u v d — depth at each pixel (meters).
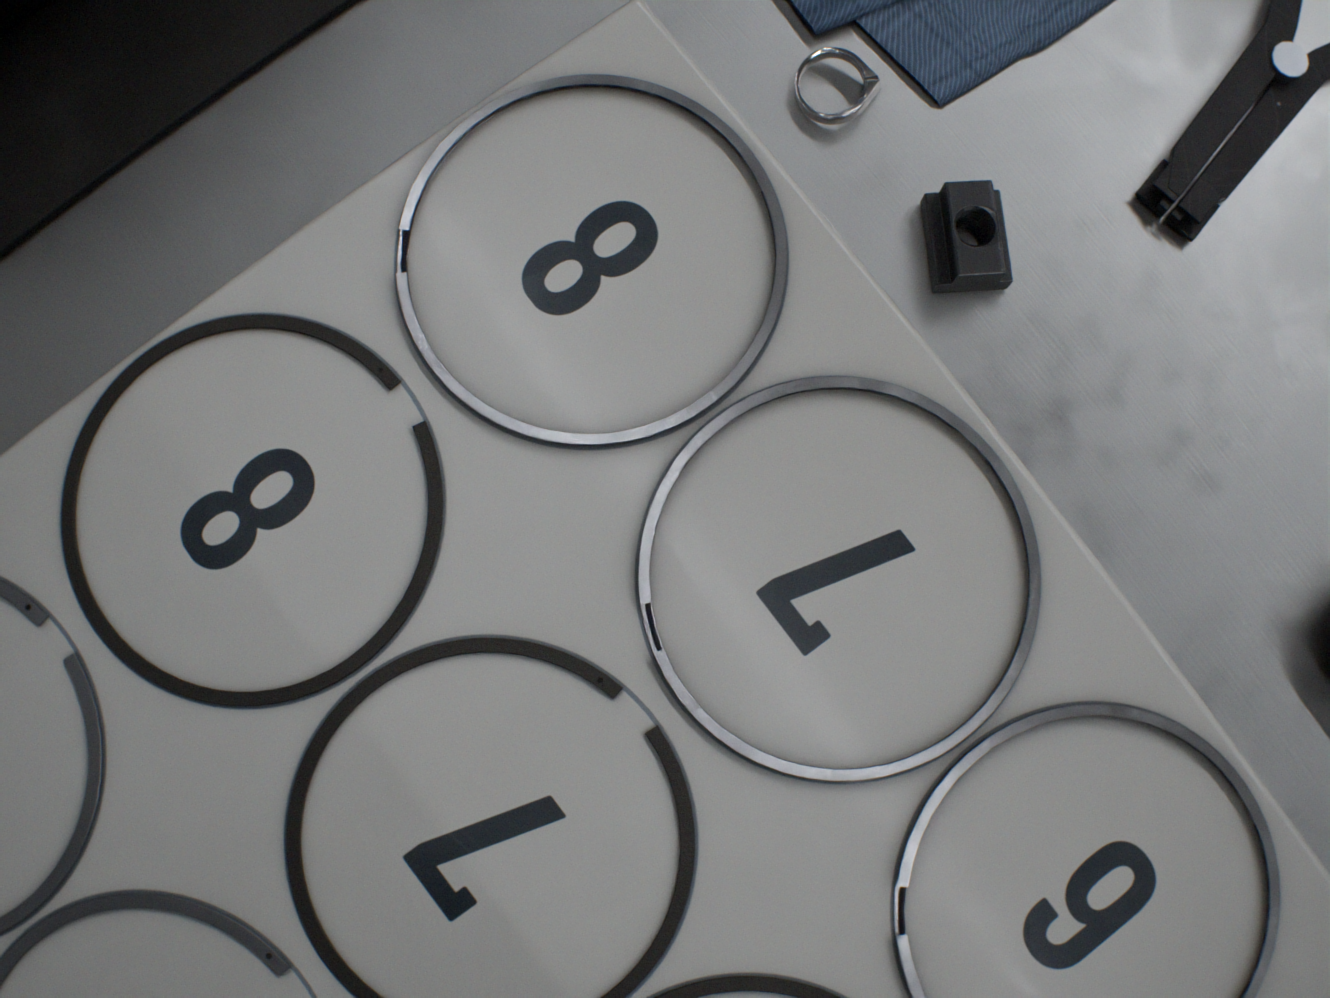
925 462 0.363
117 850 0.348
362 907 0.346
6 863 0.347
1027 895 0.346
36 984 0.342
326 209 0.386
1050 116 0.390
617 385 0.366
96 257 0.384
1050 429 0.376
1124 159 0.388
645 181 0.374
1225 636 0.368
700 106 0.375
